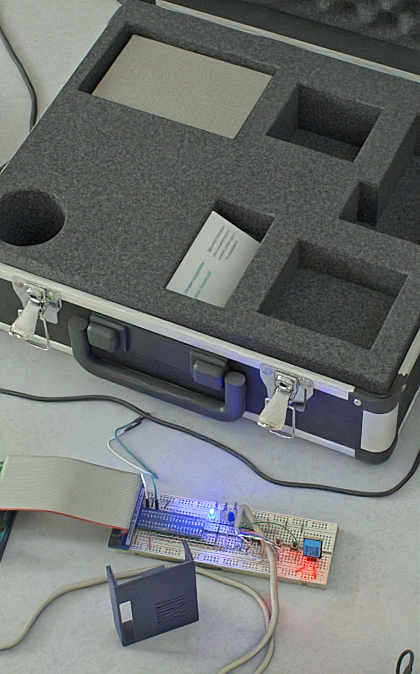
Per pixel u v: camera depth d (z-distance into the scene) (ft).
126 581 4.270
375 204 4.642
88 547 4.334
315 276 4.539
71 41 5.489
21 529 4.372
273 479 4.428
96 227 4.519
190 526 4.313
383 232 4.696
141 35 5.024
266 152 4.669
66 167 4.656
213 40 4.949
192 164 4.649
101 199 4.580
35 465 4.349
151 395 4.550
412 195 4.777
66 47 5.473
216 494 4.420
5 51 5.469
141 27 4.999
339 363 4.221
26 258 4.460
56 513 4.244
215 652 4.143
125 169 4.645
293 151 4.669
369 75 4.842
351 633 4.164
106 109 4.789
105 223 4.527
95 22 5.541
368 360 4.224
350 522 4.357
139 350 4.490
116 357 4.585
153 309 4.370
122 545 4.285
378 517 4.364
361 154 4.654
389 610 4.200
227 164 4.646
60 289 4.449
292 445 4.507
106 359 4.615
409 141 4.761
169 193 4.586
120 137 4.720
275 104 4.782
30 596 4.252
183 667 4.121
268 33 4.989
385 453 4.390
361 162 4.636
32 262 4.455
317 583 4.221
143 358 4.529
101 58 4.927
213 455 4.495
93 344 4.485
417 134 4.804
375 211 4.664
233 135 4.749
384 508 4.380
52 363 4.696
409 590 4.232
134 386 4.553
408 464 4.460
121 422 4.568
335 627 4.175
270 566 4.210
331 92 4.808
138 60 4.945
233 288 4.491
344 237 4.473
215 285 4.472
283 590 4.242
